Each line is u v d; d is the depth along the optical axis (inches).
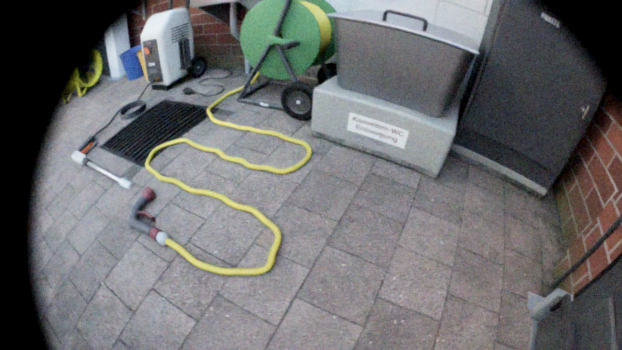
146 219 27.38
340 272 26.38
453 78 26.37
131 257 24.17
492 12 25.79
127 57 49.07
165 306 21.83
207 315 22.13
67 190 28.66
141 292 22.14
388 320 23.91
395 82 29.95
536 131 30.30
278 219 29.41
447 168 38.59
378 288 25.76
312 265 26.51
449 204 33.85
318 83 48.31
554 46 20.20
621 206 17.57
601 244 20.25
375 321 23.75
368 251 28.16
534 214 35.43
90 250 23.58
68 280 20.64
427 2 33.20
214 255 25.88
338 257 27.37
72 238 23.96
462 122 35.70
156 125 39.93
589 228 23.36
